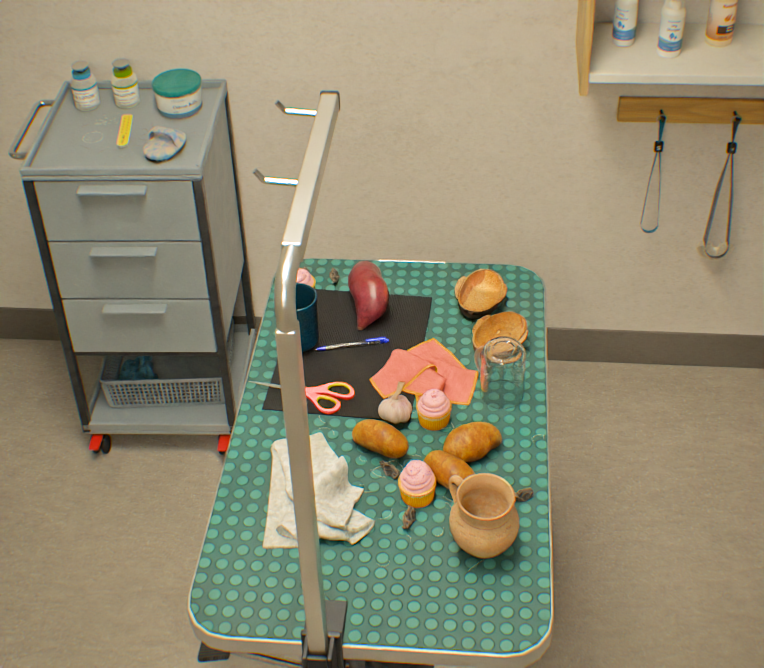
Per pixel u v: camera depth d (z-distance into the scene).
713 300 3.187
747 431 3.116
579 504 2.941
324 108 1.544
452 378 2.083
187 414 3.115
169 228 2.696
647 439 3.106
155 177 2.611
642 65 2.581
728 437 3.101
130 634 2.689
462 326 2.206
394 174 3.054
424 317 2.226
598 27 2.730
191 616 1.724
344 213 3.141
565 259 3.157
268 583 1.762
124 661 2.634
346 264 2.368
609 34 2.701
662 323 3.250
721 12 2.586
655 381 3.277
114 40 2.907
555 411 3.199
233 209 3.040
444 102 2.917
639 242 3.101
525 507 1.859
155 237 2.713
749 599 2.703
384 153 3.020
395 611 1.715
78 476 3.076
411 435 1.990
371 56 2.863
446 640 1.673
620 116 2.871
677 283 3.166
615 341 3.296
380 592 1.742
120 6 2.852
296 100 2.955
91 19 2.880
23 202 3.225
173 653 2.646
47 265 2.769
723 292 3.169
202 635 1.712
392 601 1.728
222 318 2.855
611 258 3.140
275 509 1.866
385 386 2.079
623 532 2.867
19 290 3.412
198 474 3.066
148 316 2.852
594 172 2.991
